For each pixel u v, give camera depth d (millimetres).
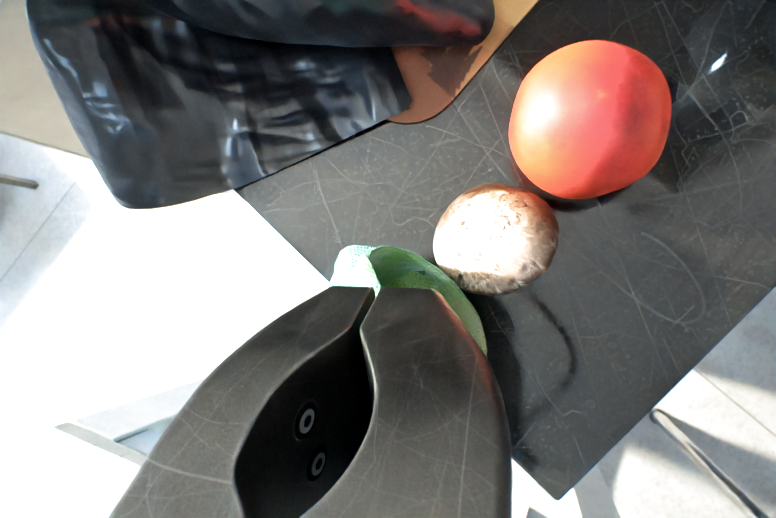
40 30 209
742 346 987
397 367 109
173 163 251
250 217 1256
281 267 1229
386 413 97
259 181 260
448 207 219
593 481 491
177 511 85
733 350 991
